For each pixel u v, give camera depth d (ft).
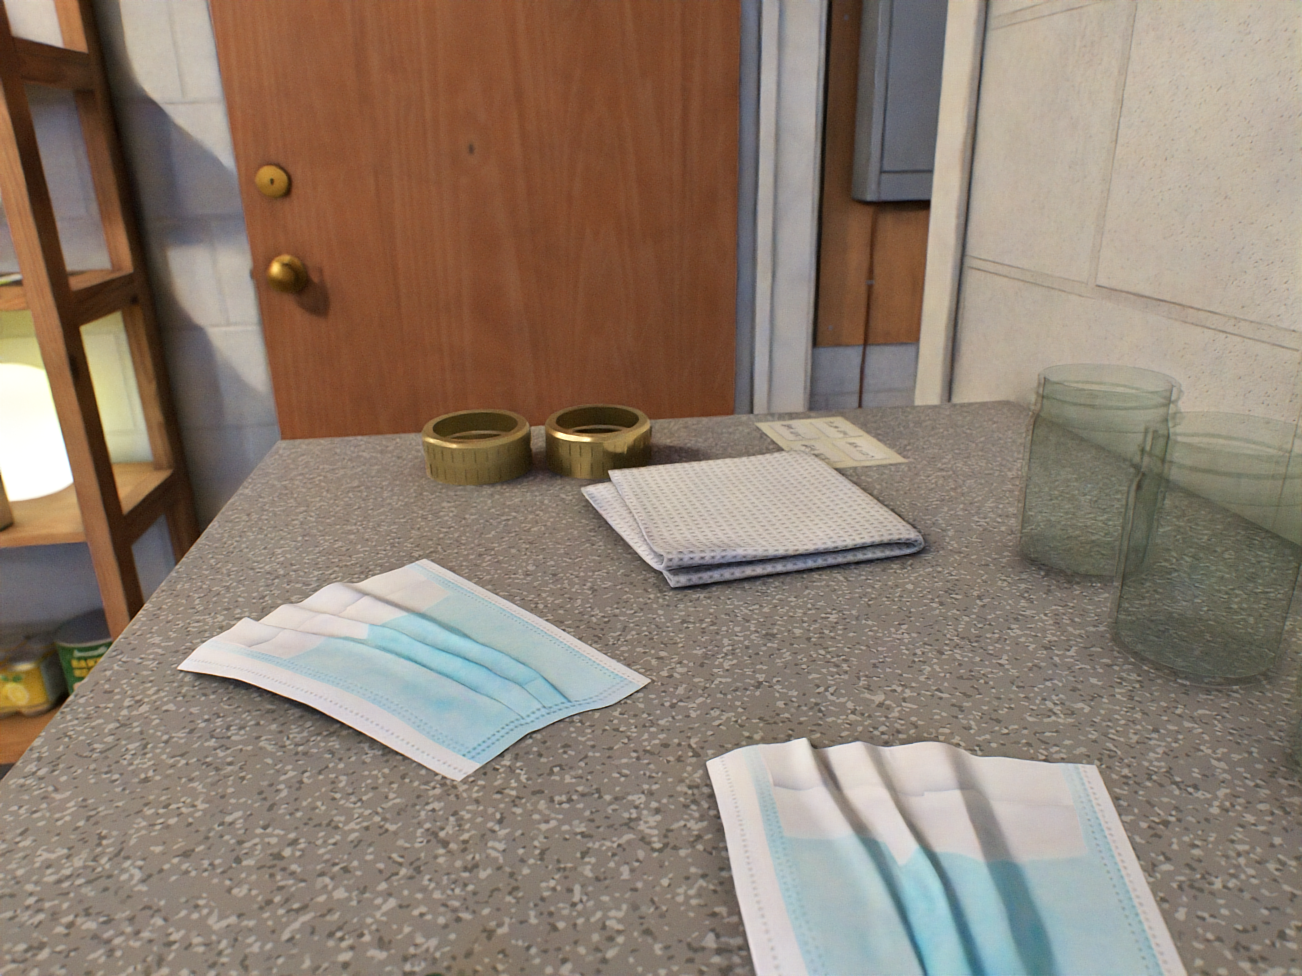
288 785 1.080
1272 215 1.696
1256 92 1.715
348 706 1.181
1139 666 1.290
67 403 4.696
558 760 1.115
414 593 1.542
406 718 1.169
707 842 0.979
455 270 5.591
